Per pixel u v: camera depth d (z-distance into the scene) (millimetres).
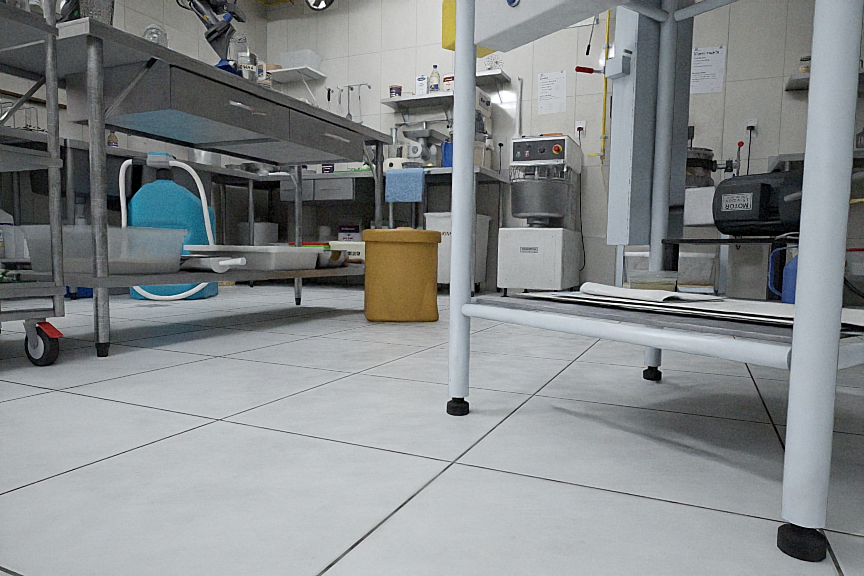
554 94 4283
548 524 651
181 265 1976
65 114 3691
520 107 4396
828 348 565
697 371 1536
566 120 4260
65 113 3691
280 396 1194
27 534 607
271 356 1637
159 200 3249
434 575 544
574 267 4031
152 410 1075
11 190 3424
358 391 1249
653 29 1372
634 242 1390
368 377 1389
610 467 830
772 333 649
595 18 4108
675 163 1459
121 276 1609
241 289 4281
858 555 596
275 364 1524
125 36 1548
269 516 658
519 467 823
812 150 565
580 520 662
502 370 1502
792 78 3434
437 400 1186
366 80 4933
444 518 661
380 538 612
